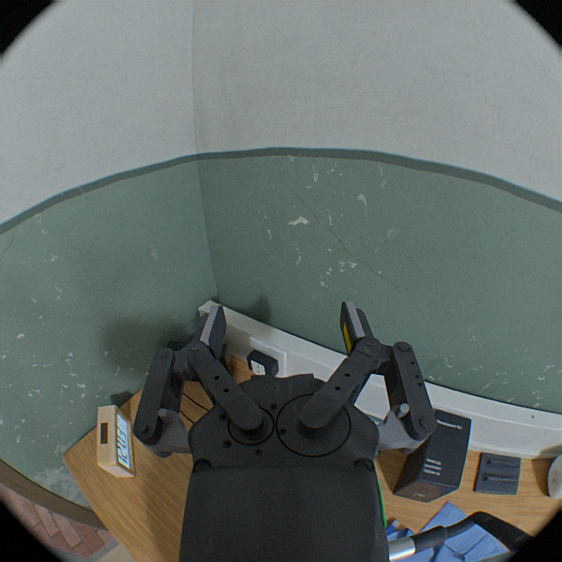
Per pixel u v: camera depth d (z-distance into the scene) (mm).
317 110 324
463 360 368
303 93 319
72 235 312
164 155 427
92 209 334
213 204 535
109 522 192
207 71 373
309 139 355
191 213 536
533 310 255
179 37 316
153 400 100
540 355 261
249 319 538
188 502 54
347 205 377
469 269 306
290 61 296
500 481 209
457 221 290
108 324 411
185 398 475
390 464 331
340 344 520
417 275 362
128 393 473
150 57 296
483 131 209
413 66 215
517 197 219
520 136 177
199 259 595
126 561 341
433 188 291
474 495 219
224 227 549
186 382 513
